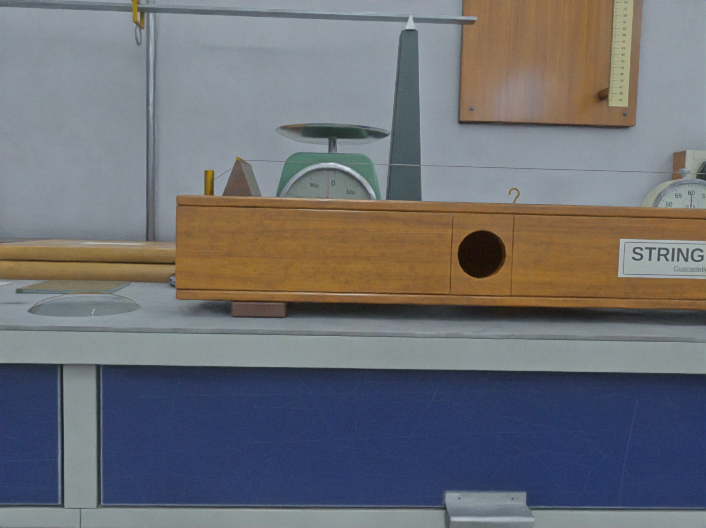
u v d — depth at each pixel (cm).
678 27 105.2
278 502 43.5
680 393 44.1
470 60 102.6
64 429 42.5
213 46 102.4
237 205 44.5
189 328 40.5
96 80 102.0
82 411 42.4
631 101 104.2
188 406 42.8
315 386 43.0
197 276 44.8
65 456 42.6
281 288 45.1
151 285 63.5
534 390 43.7
